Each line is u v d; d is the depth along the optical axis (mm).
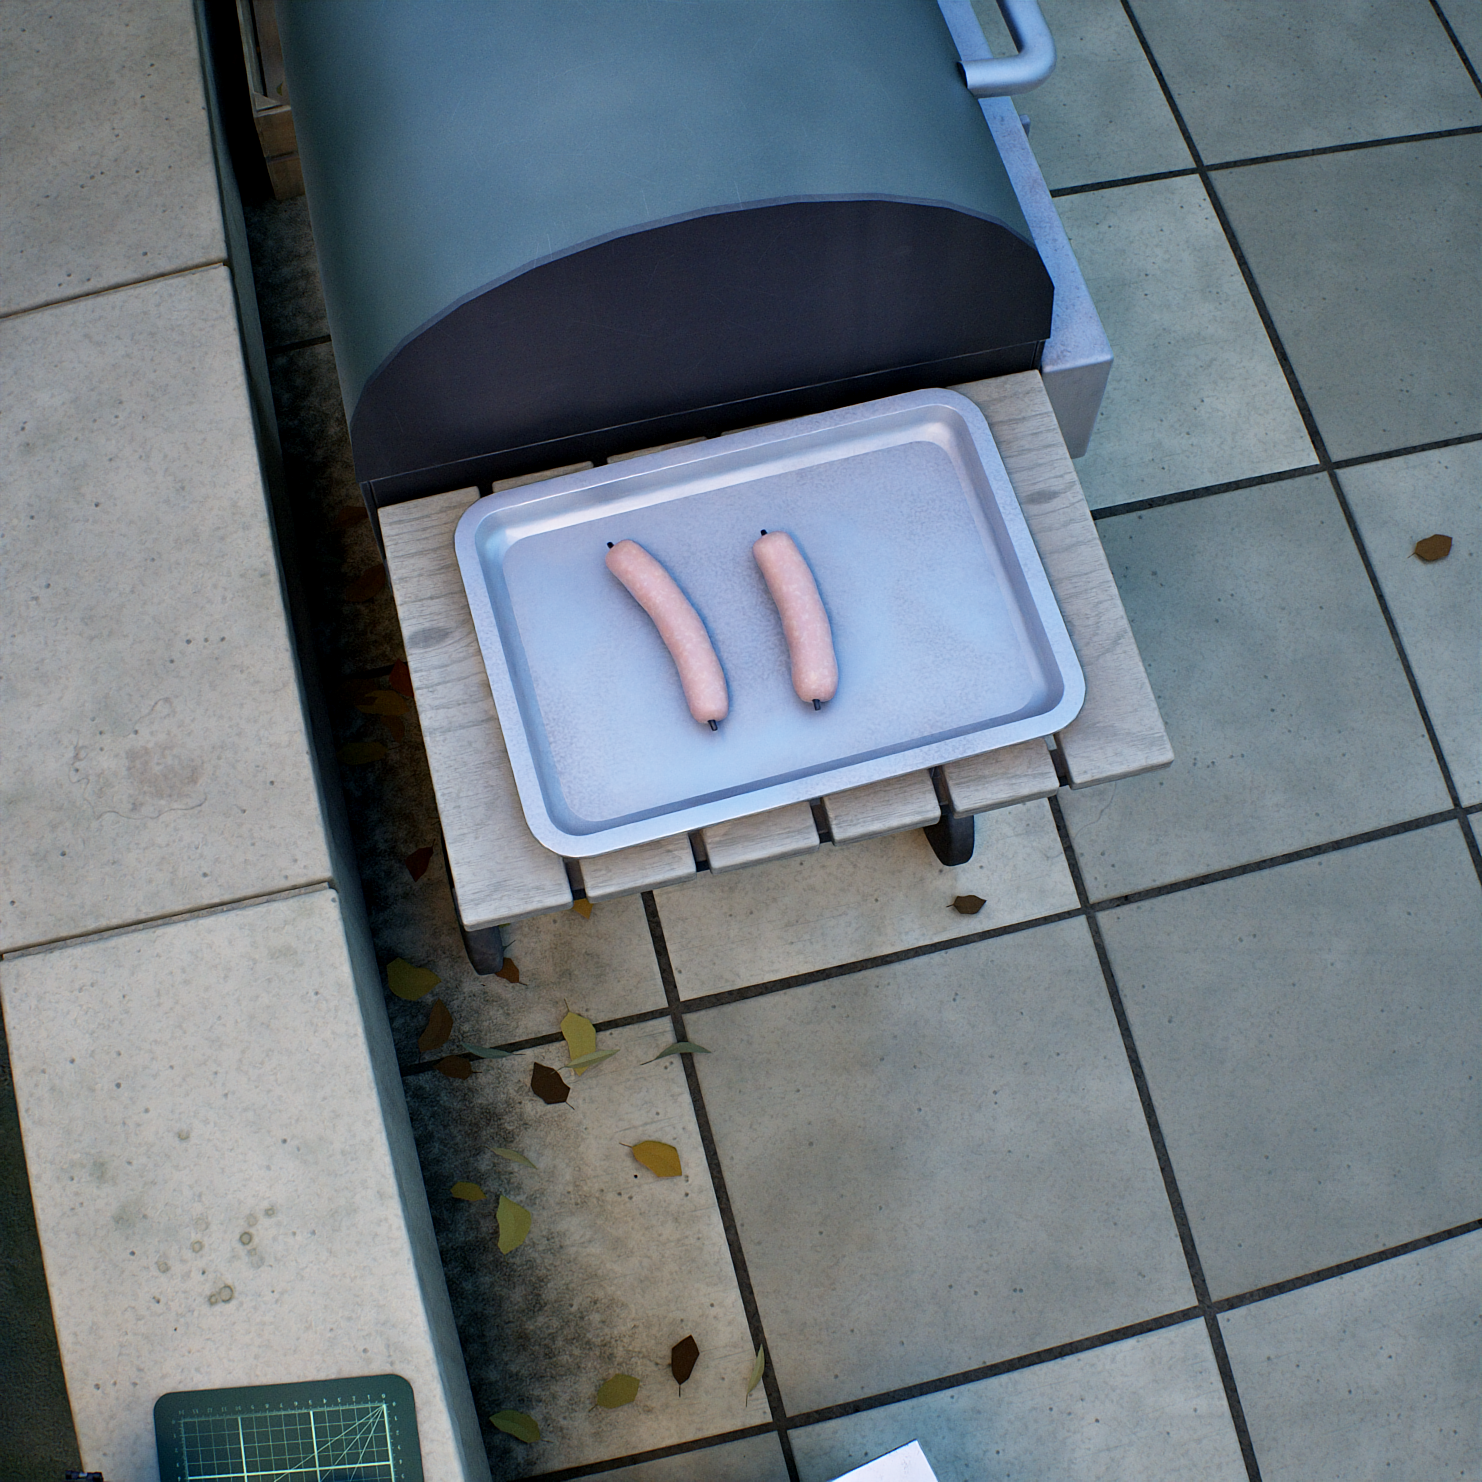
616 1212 2005
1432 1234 1991
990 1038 2068
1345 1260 1983
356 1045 1502
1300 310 2380
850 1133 2034
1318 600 2242
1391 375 2349
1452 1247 1984
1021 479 1304
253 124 2477
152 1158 1470
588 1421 1930
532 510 1279
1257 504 2284
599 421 1277
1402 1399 1929
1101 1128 2034
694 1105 2046
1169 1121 2036
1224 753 2177
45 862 1553
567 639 1259
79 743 1588
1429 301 2388
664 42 1159
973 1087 2050
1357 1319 1960
